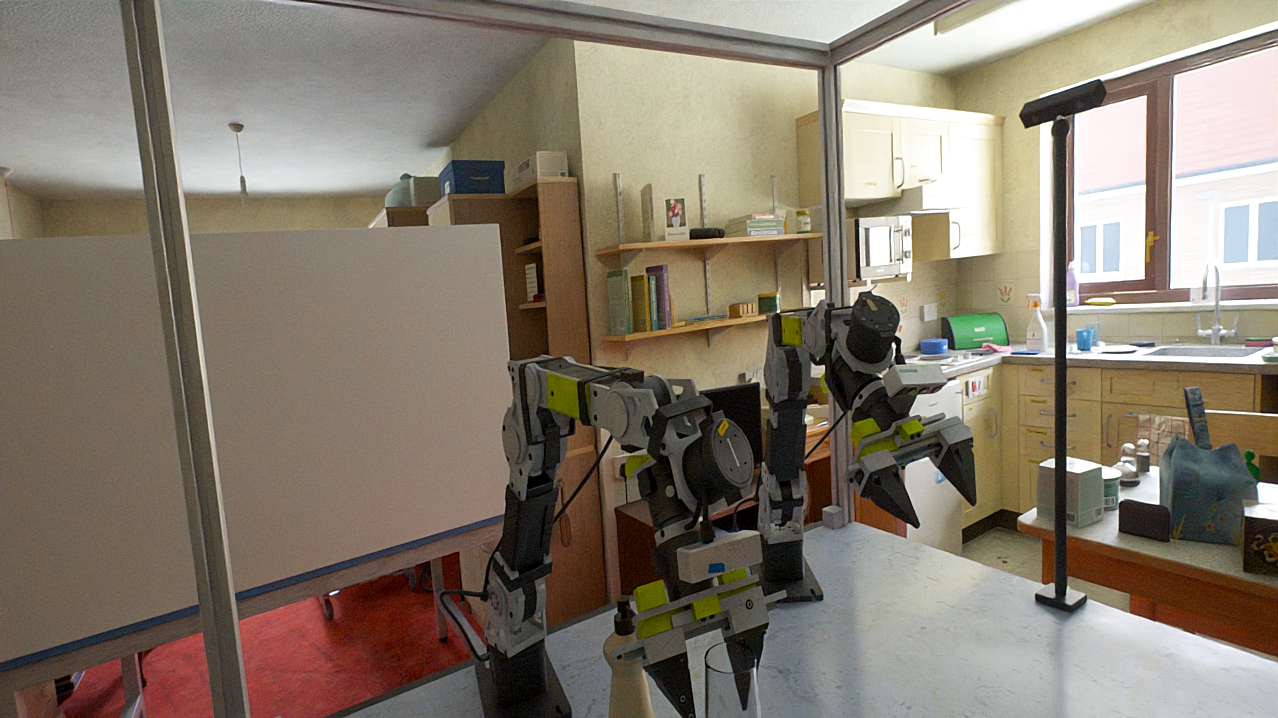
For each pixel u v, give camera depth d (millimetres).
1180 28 3181
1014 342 4016
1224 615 1407
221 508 870
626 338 2662
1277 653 1717
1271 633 1342
